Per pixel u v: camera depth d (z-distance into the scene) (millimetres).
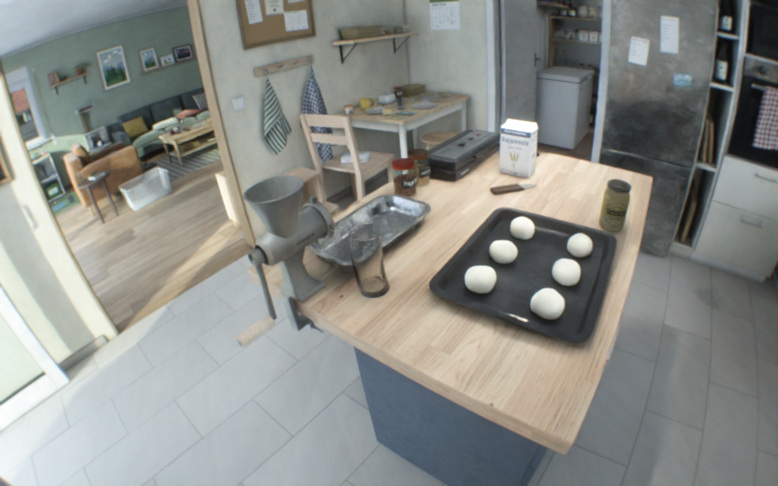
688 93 1569
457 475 998
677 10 1393
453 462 965
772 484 786
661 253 2080
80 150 3358
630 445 1165
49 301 1535
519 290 728
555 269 735
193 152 5230
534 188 1115
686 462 1027
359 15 2770
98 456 1223
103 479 1126
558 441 454
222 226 3037
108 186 3636
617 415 1296
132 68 5111
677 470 1013
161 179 4019
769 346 1347
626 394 1372
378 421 1148
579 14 3769
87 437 1298
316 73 2644
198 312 2103
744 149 1507
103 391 1554
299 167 2732
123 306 2177
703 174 2115
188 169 4526
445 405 829
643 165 1936
